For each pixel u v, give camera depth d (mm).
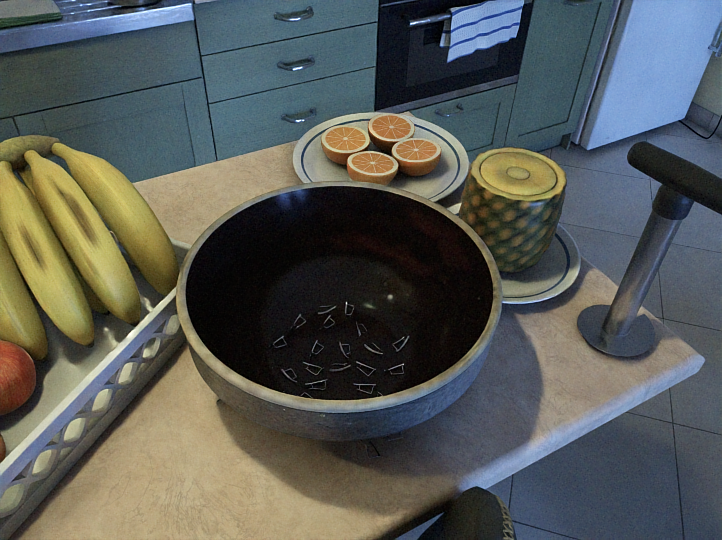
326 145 915
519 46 2153
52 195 609
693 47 2525
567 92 2439
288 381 644
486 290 591
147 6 1507
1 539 521
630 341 693
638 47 2355
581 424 631
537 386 658
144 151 1720
